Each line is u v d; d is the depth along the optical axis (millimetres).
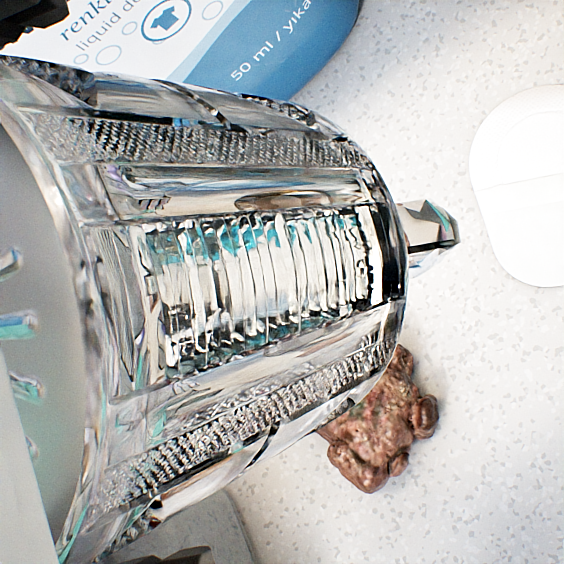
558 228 474
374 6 536
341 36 529
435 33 520
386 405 464
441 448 478
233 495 513
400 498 480
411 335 494
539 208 479
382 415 463
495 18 509
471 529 465
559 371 464
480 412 474
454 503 470
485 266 487
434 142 509
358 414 463
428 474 478
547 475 457
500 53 504
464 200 497
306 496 498
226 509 502
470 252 491
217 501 498
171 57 477
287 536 498
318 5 506
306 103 540
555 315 470
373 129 523
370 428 462
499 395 472
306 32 511
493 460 468
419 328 493
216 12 471
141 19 453
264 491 507
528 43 500
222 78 503
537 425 463
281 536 499
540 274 474
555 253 473
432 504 474
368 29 535
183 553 170
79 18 437
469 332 483
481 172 494
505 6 508
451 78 512
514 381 471
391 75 525
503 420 469
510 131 492
